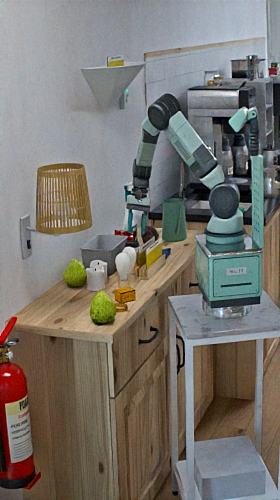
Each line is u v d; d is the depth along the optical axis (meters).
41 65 2.924
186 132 2.855
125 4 3.692
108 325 2.678
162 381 3.162
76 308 2.851
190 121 4.481
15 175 2.784
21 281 2.864
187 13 4.639
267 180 4.319
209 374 3.871
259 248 2.799
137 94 3.901
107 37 3.506
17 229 2.818
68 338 2.680
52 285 3.107
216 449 3.156
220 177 2.844
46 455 2.831
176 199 3.703
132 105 3.843
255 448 3.314
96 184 3.473
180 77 4.524
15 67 2.739
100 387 2.675
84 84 3.300
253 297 2.837
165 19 4.258
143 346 2.921
